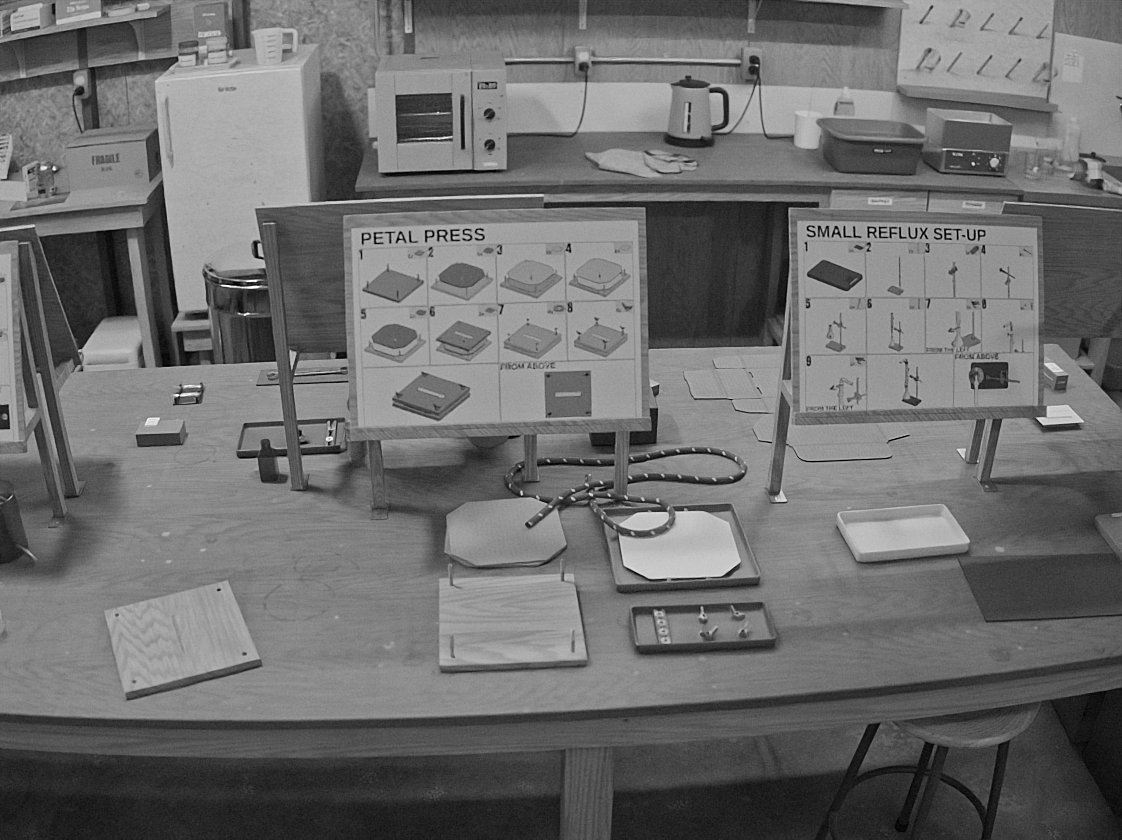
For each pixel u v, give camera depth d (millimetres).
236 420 2137
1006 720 1790
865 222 1699
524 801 2452
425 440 2078
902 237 1708
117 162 3541
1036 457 2050
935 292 1724
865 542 1798
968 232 1717
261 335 2992
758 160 3726
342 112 3990
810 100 3754
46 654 1511
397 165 3462
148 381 2282
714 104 4007
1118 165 4076
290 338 1906
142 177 3577
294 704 1456
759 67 3811
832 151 3634
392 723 1446
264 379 2282
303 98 3362
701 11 3839
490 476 1971
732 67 3953
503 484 1949
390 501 1897
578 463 2009
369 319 1651
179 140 3365
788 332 1782
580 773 1558
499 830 2374
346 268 1638
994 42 3944
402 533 1815
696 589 1696
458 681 1509
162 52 3707
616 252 1671
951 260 1720
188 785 2439
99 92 3827
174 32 3676
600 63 3907
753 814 2416
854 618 1632
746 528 1840
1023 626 1606
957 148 3652
